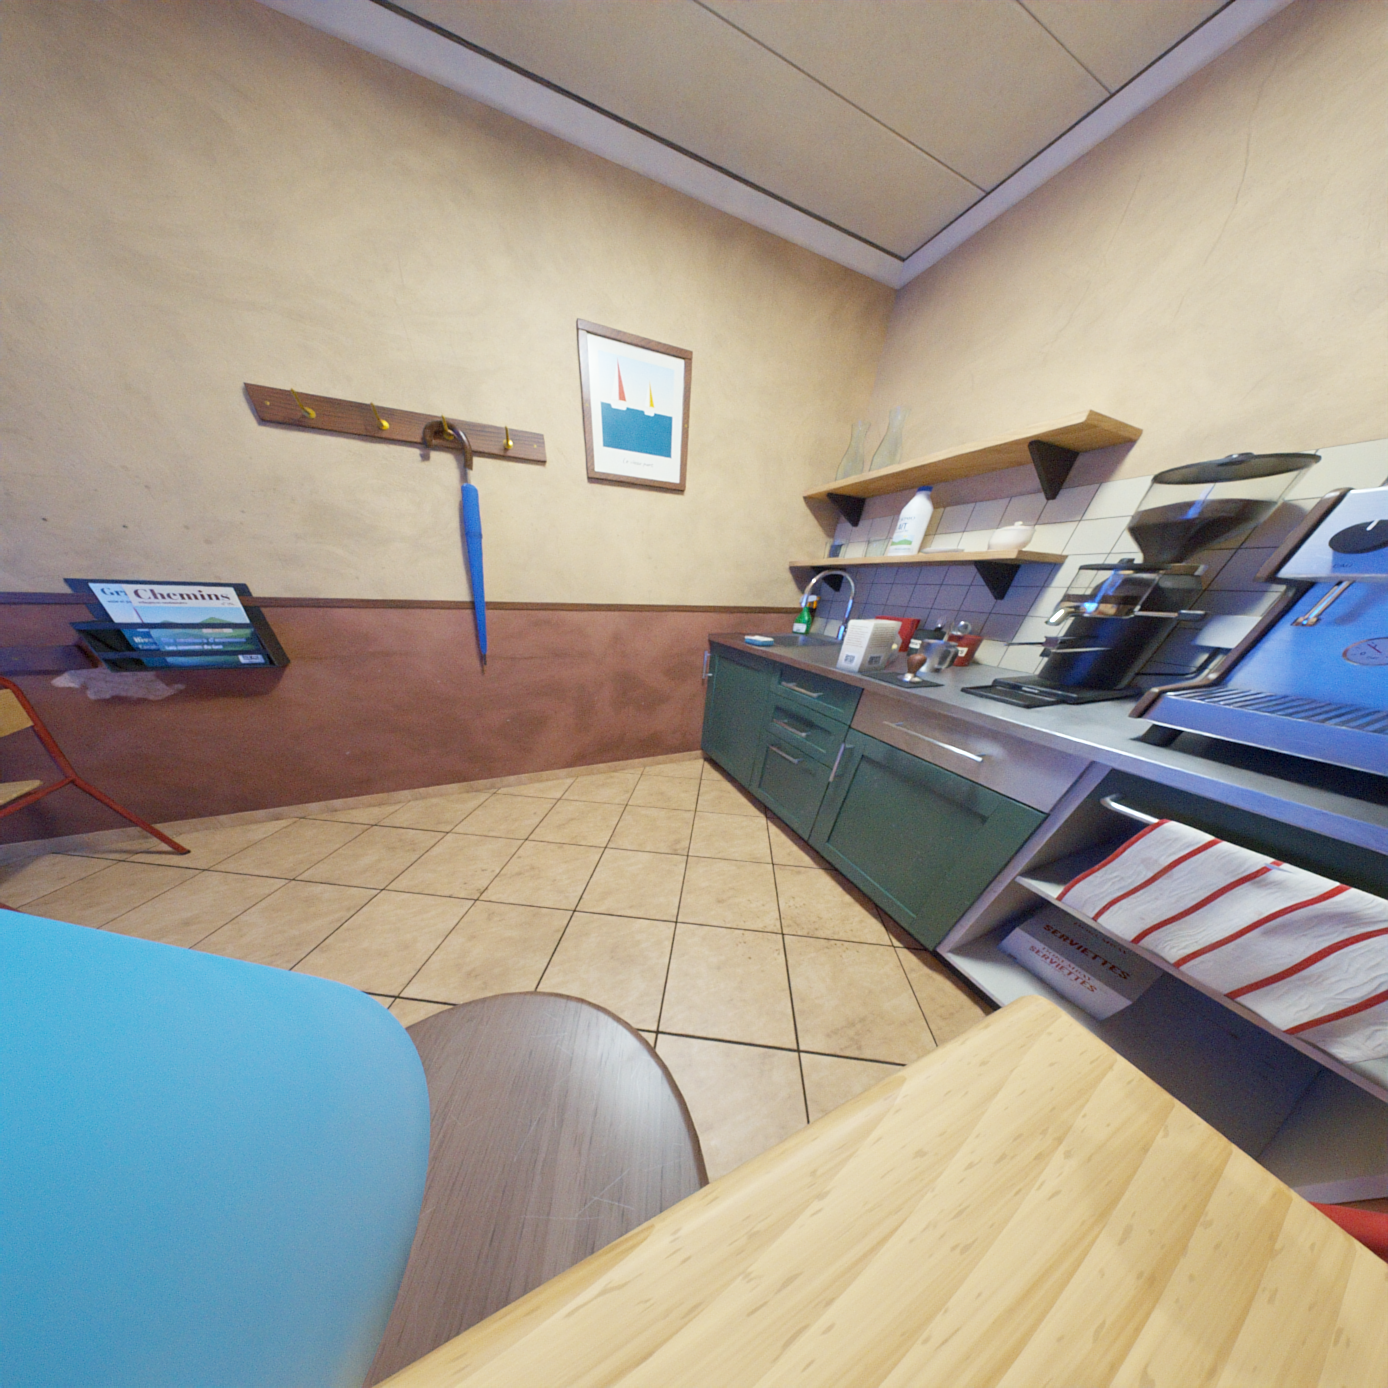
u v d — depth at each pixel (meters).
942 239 1.100
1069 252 0.900
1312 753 0.457
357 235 0.839
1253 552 0.745
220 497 0.972
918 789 0.905
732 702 1.666
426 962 0.955
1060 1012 0.126
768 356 1.230
